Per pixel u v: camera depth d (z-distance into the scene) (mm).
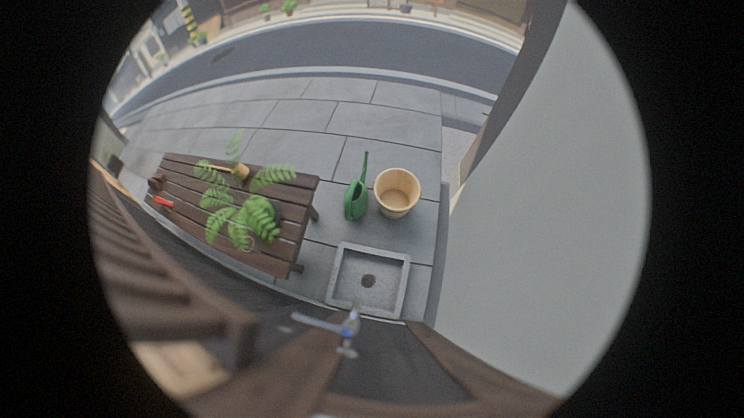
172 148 1453
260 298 549
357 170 1223
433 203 1121
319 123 1409
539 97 346
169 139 1534
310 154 1287
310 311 628
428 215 1091
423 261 985
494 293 452
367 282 921
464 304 615
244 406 76
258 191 704
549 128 319
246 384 112
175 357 99
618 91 88
